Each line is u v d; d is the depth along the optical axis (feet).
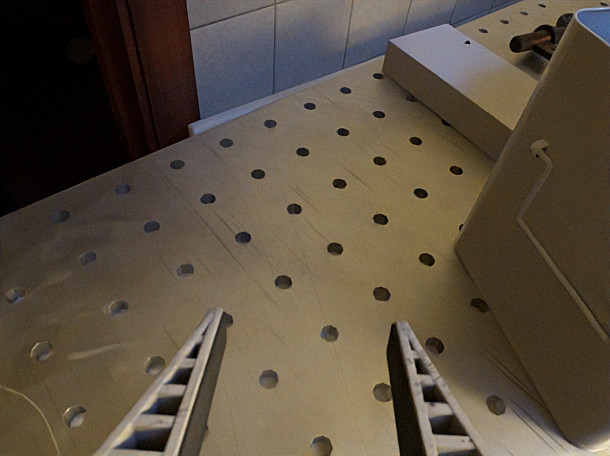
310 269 1.100
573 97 0.742
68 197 1.188
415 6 2.638
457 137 1.475
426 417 0.372
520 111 1.382
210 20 1.801
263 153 1.354
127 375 0.903
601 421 0.797
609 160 0.696
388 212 1.239
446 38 1.642
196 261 1.090
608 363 0.759
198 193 1.231
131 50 1.661
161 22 1.648
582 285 0.787
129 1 1.525
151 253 1.095
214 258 1.099
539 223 0.864
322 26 2.238
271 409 0.882
